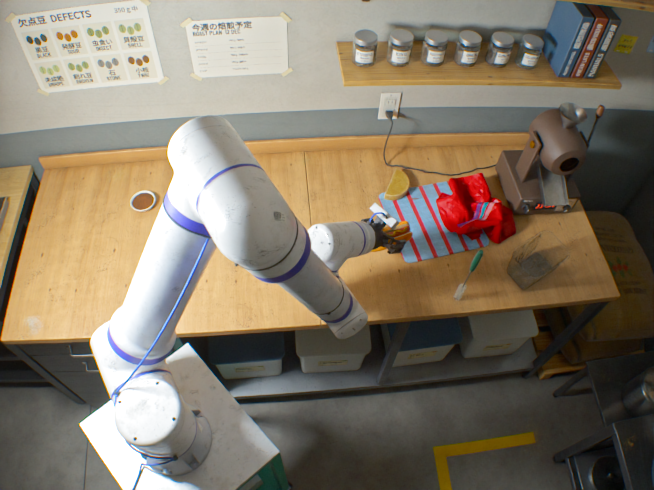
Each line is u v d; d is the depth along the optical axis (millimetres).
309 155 1884
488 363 2194
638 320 1969
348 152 1899
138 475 1237
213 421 1335
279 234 783
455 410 2221
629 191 2323
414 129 1869
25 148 1729
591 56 1411
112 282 1556
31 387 2191
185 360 1430
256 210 765
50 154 1772
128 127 1717
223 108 1699
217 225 780
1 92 1508
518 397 2258
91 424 1309
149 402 1078
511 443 2137
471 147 1942
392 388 2274
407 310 1540
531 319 2050
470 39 1411
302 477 2042
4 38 1348
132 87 1578
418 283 1594
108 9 1333
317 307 1109
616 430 1623
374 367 2172
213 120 875
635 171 2192
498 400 2249
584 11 1309
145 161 1845
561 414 2212
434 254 1653
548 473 2059
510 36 1435
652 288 2040
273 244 782
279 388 2106
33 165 1806
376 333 2262
